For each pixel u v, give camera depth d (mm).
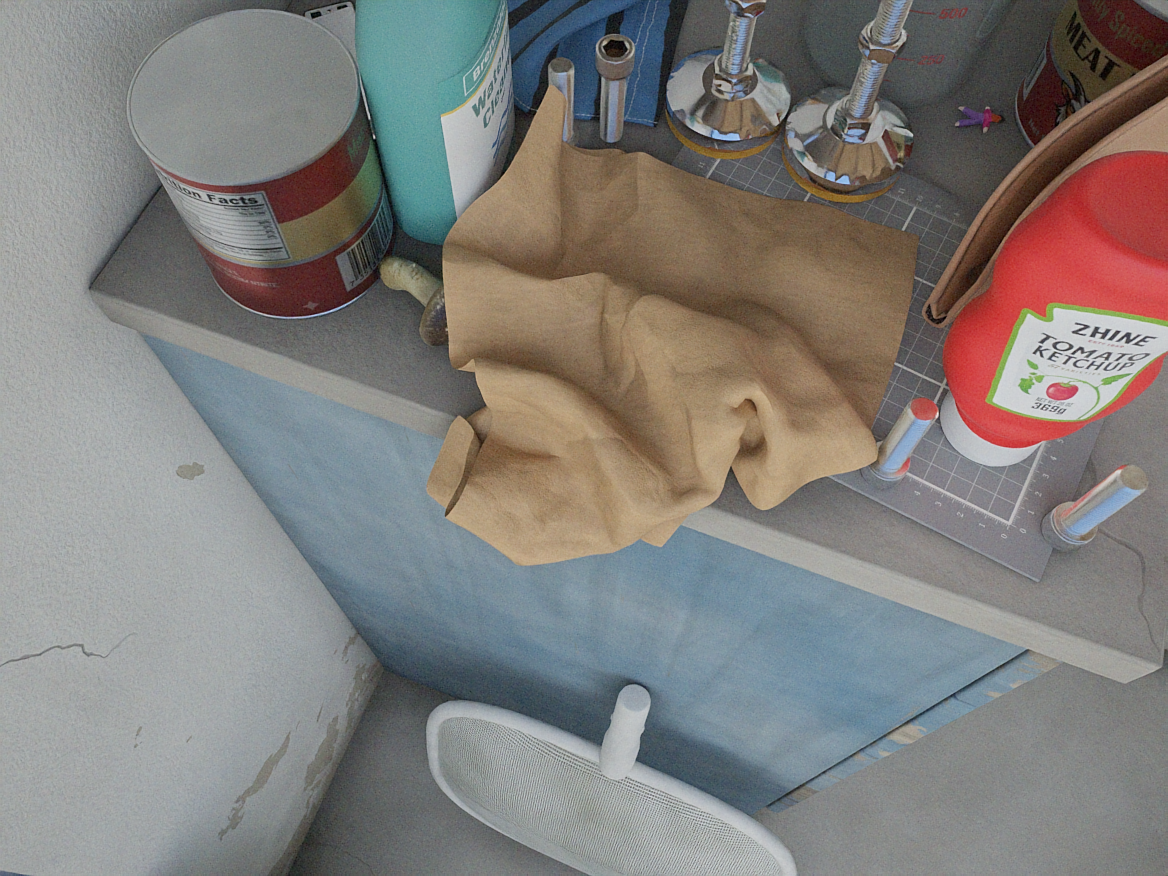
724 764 989
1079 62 484
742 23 476
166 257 501
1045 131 521
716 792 1149
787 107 519
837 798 1213
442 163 447
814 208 507
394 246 503
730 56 496
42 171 445
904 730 668
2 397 468
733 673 696
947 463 453
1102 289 328
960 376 406
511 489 429
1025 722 1253
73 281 488
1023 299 352
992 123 542
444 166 449
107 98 468
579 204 507
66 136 452
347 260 464
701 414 399
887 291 479
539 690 1011
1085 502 409
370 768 1223
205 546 707
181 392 611
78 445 533
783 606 545
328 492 677
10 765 573
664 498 416
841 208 514
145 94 415
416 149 440
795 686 668
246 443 649
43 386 492
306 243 439
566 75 477
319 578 933
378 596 906
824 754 801
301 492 702
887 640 532
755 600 553
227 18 434
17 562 518
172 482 636
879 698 623
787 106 519
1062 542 429
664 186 492
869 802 1211
